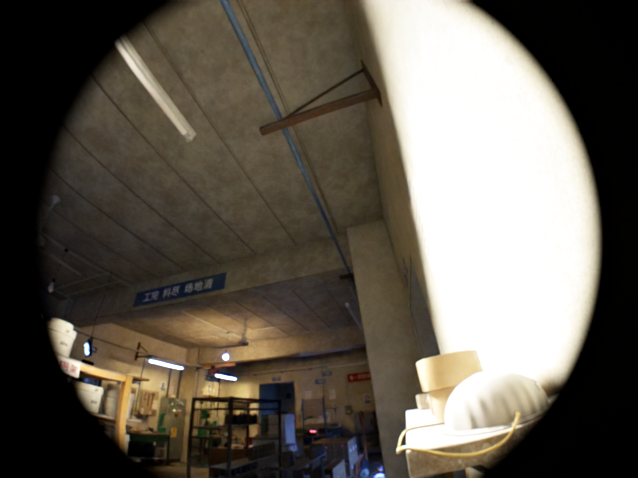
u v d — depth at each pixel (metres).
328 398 7.823
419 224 1.019
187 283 3.580
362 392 7.624
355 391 7.701
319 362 8.543
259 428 7.970
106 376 1.099
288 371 8.689
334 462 3.833
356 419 6.720
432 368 0.371
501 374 0.223
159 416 5.963
